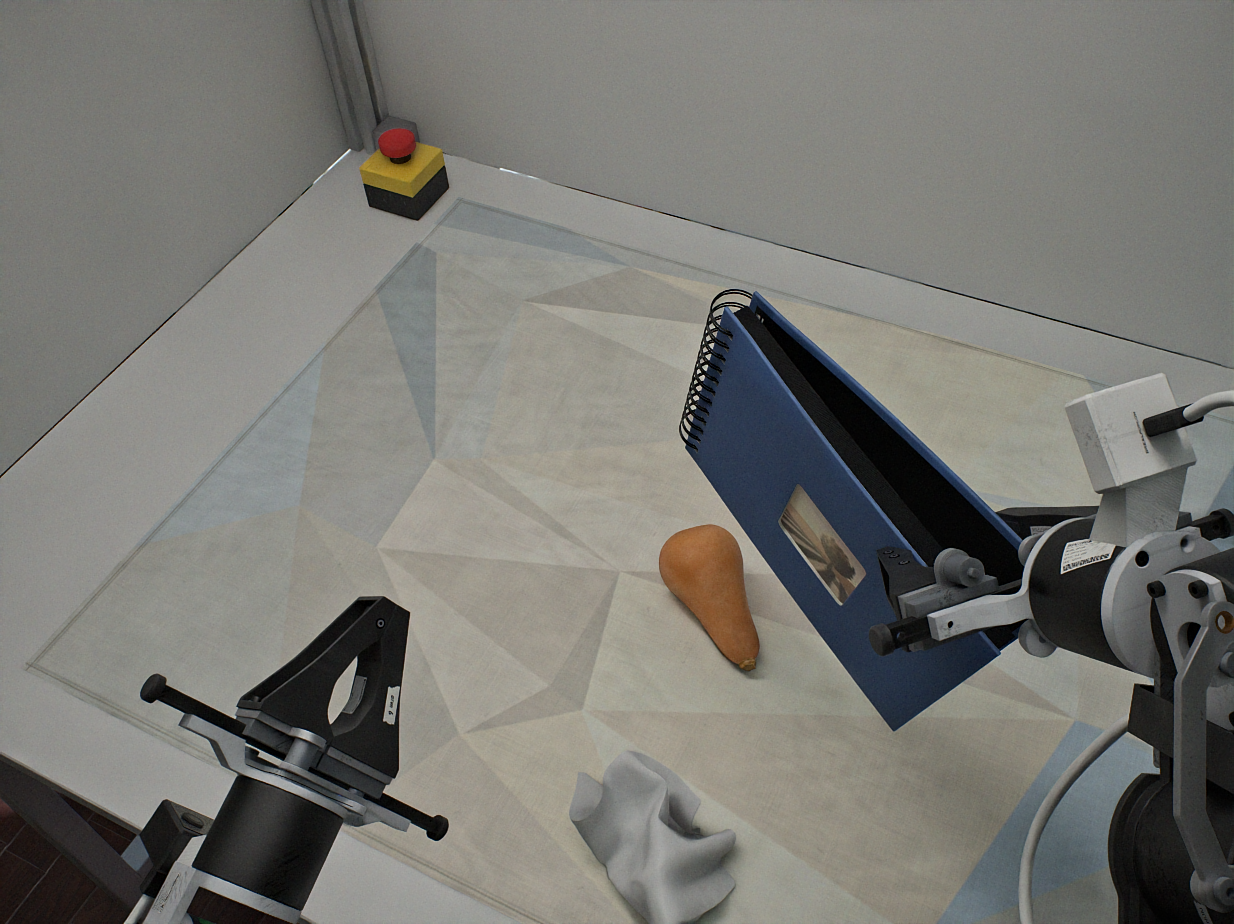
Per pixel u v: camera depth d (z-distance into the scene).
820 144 1.113
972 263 1.132
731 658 0.882
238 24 1.144
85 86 1.004
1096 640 0.429
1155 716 0.403
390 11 1.239
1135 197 1.005
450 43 1.233
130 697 0.900
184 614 0.948
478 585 0.956
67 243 1.040
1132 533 0.421
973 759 0.839
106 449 1.072
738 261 1.212
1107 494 0.421
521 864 0.802
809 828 0.811
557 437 1.059
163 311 1.177
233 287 1.216
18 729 0.886
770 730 0.861
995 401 1.068
